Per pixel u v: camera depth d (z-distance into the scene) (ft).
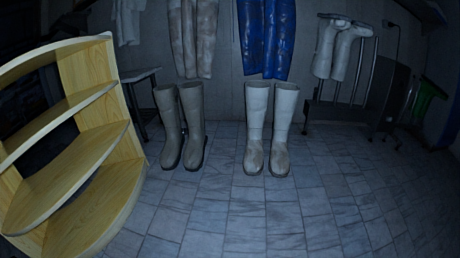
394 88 1.979
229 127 3.614
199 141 2.660
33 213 0.456
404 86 1.866
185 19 2.217
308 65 2.934
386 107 2.243
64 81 1.307
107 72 1.587
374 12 1.822
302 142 3.008
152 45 3.071
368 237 1.092
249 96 2.236
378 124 2.489
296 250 1.271
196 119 2.541
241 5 2.331
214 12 2.337
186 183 2.240
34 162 2.102
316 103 2.809
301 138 3.130
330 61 2.306
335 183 2.014
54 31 2.608
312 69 2.666
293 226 1.551
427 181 1.239
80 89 1.490
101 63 1.492
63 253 0.668
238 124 3.719
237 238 1.495
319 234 1.379
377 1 1.617
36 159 2.230
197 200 1.978
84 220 1.209
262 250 1.338
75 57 1.260
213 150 2.919
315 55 2.473
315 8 2.241
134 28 2.824
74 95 1.347
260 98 2.192
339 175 2.138
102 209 1.436
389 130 2.497
